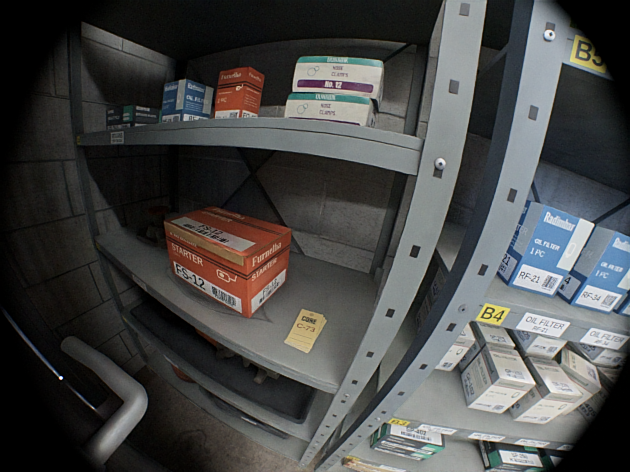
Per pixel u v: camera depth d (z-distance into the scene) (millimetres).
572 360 253
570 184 368
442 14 349
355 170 578
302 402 513
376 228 612
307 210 662
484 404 264
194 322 357
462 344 339
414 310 583
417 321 520
